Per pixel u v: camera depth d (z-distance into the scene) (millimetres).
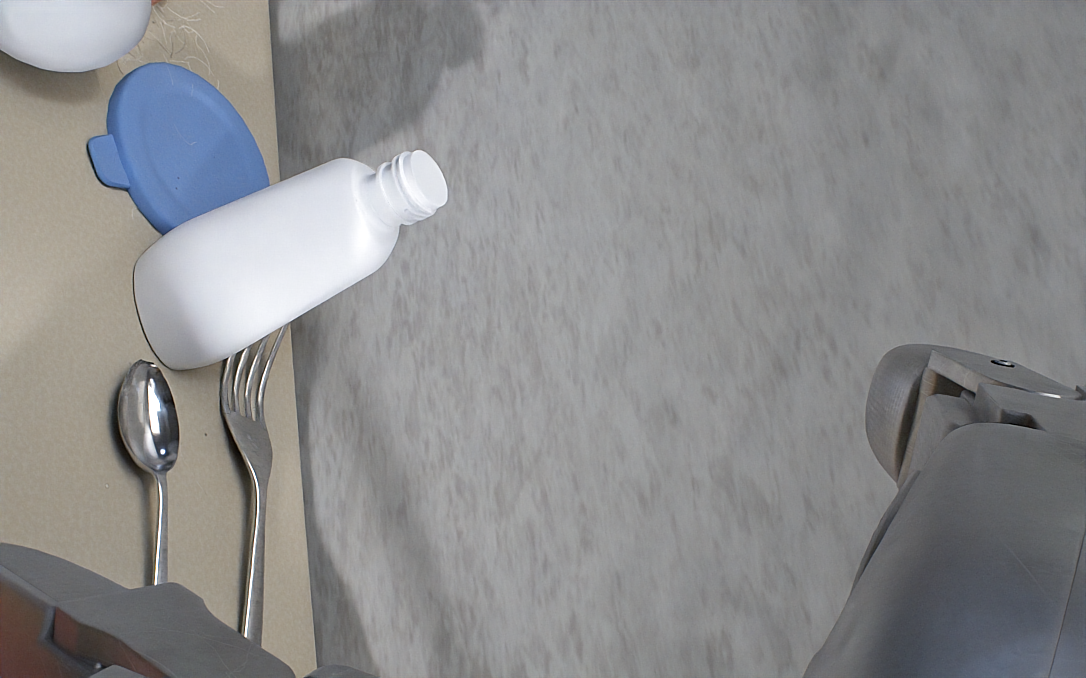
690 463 476
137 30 486
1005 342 426
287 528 538
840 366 456
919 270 450
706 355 486
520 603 498
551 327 528
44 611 124
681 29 536
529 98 570
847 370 454
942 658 92
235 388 538
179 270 494
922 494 116
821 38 498
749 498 460
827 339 461
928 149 461
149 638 119
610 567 482
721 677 446
